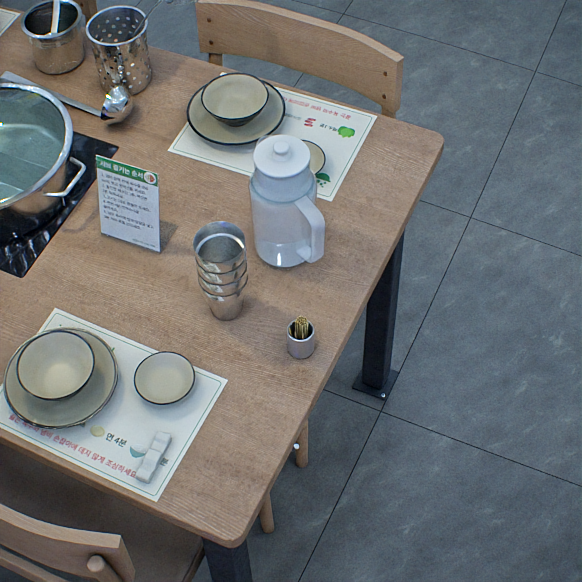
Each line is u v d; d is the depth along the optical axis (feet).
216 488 4.582
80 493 5.556
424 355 7.808
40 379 4.843
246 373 4.930
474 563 6.828
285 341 5.032
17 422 4.782
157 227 5.237
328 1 10.260
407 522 7.020
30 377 4.806
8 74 6.058
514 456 7.295
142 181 5.081
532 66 9.674
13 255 5.366
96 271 5.295
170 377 4.890
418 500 7.115
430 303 8.084
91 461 4.662
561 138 9.112
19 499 5.535
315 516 7.060
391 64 5.912
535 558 6.833
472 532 6.963
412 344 7.867
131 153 5.775
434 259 8.334
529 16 10.119
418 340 7.887
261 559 6.878
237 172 5.675
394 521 7.026
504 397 7.581
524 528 6.967
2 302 5.190
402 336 7.910
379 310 6.841
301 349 4.897
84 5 6.717
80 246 5.393
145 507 4.570
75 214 5.522
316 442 7.396
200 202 5.553
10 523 4.249
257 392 4.869
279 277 5.256
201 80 6.113
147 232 5.287
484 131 9.164
